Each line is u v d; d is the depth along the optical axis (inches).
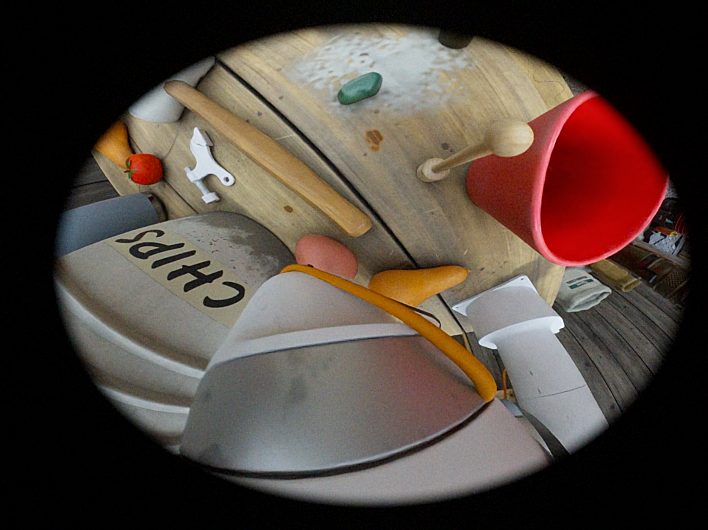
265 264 5.59
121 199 3.27
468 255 6.41
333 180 4.80
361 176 4.63
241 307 4.15
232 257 4.40
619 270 16.69
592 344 17.15
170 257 2.76
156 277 2.26
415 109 2.85
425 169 3.50
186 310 2.60
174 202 5.60
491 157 2.39
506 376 24.23
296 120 3.26
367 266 7.57
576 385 2.35
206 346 2.70
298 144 3.89
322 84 2.32
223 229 4.65
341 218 4.46
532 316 5.20
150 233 2.68
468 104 2.45
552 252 2.18
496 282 7.39
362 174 4.57
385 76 2.07
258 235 5.81
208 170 4.18
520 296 6.39
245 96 2.35
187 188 5.03
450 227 5.59
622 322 14.81
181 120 2.48
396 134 3.52
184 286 2.78
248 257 4.96
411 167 4.24
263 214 5.99
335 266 5.17
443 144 3.56
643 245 18.08
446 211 5.16
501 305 6.60
